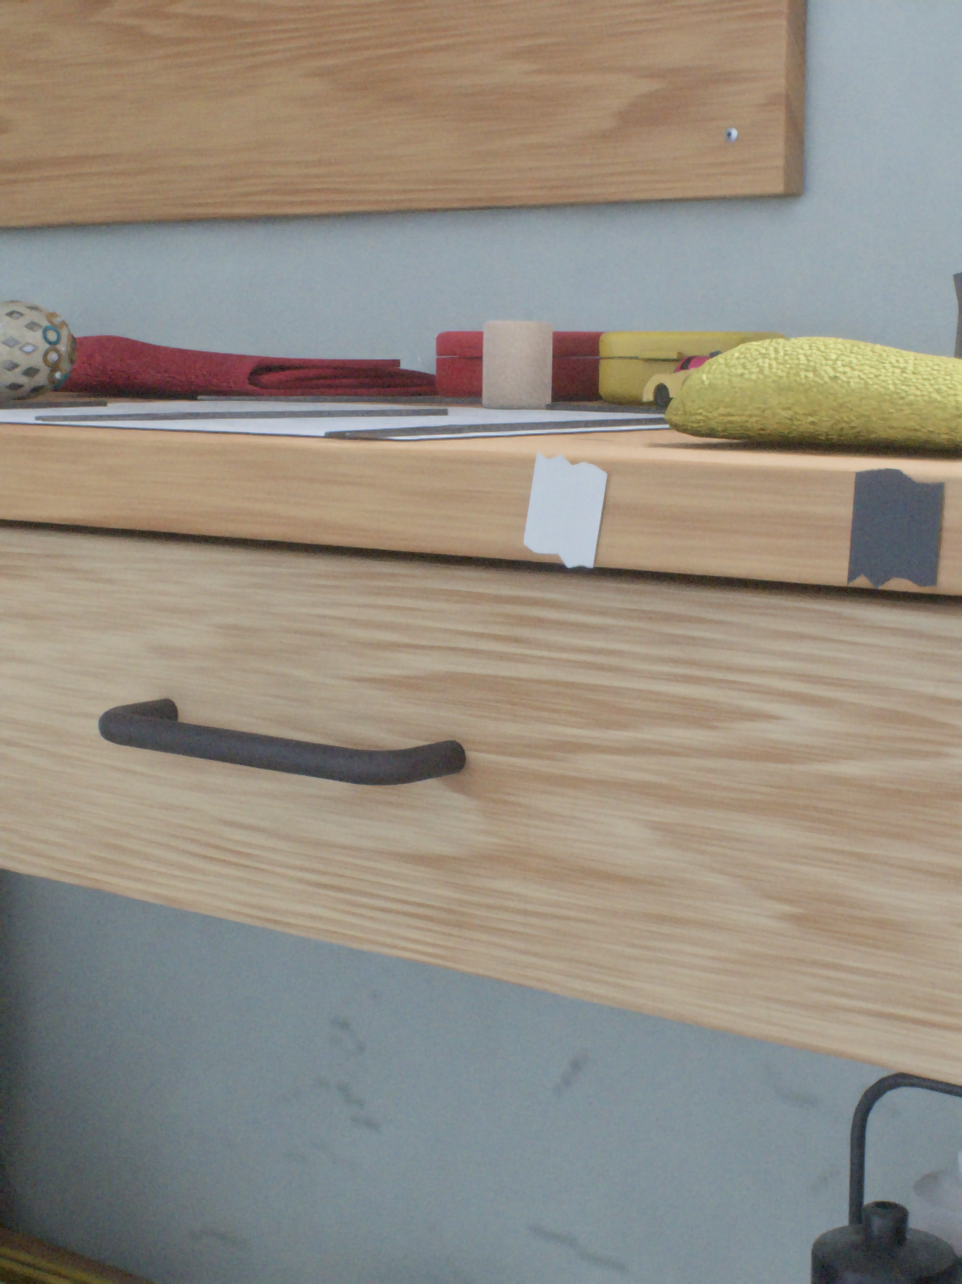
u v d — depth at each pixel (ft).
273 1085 4.710
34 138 4.779
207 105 4.455
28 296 4.949
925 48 3.567
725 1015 2.032
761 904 1.997
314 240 4.410
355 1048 4.553
